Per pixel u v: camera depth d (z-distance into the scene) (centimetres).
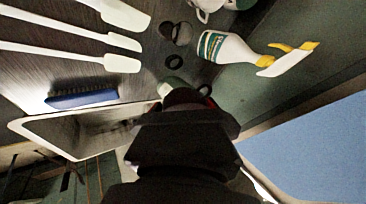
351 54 20.3
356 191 14.7
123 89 34.8
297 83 26.6
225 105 44.0
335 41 21.4
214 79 43.8
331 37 21.7
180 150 6.8
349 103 13.8
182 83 35.8
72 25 17.6
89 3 16.5
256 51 32.1
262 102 33.4
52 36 17.9
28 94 23.1
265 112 33.3
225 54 28.2
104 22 19.6
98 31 20.2
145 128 9.7
